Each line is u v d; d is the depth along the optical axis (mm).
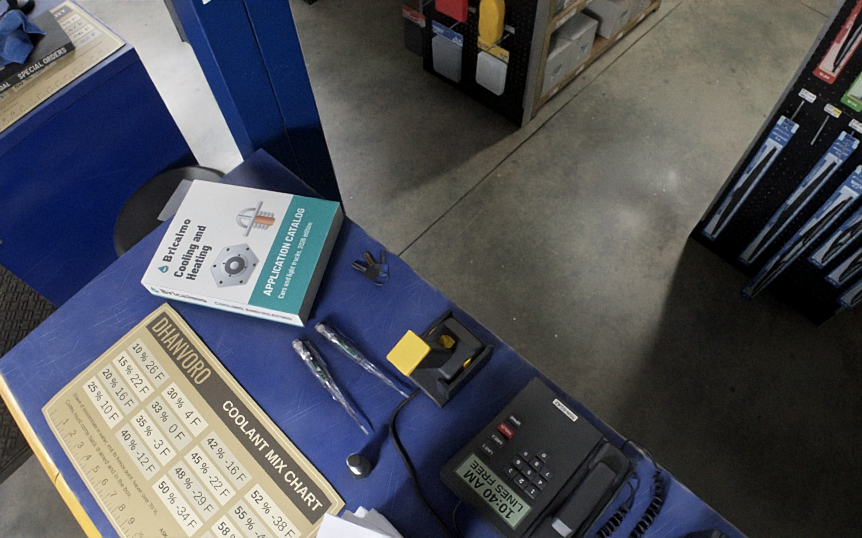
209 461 748
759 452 1697
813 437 1710
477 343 760
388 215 2180
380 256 903
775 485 1643
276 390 799
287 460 748
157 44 2776
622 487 688
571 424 735
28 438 800
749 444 1711
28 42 1184
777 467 1670
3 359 829
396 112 2454
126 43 1213
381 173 2284
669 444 1723
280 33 967
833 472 1650
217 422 775
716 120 2405
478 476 670
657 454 1710
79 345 840
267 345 834
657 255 2065
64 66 1183
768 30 2742
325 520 502
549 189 2225
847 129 1350
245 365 819
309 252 843
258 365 819
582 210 2172
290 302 802
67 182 1282
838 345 1864
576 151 2321
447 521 708
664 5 2834
